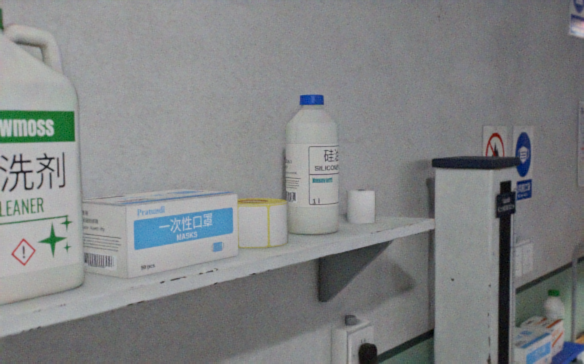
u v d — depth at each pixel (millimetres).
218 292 1193
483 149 2008
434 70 1766
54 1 930
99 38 987
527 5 2238
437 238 1633
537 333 2105
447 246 1620
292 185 1186
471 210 1581
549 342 2093
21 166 729
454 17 1842
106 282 826
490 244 1564
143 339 1070
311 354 1407
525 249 2174
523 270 2168
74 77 958
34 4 908
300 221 1181
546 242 2462
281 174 1312
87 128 977
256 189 1258
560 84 2513
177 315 1122
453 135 1863
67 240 777
